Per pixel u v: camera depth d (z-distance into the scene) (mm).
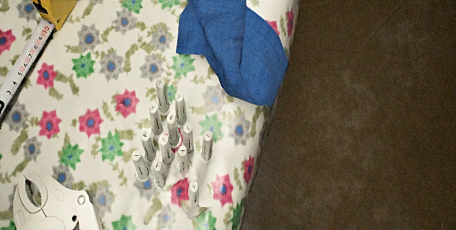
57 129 455
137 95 471
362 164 1467
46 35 476
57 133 454
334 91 1532
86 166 447
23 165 443
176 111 439
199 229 435
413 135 1508
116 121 462
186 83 479
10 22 484
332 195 1431
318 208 1417
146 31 493
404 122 1519
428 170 1478
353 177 1453
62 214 418
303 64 1552
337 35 1593
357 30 1604
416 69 1578
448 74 1581
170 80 479
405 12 1639
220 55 455
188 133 405
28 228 412
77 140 454
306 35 1584
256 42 487
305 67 1549
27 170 442
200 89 478
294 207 1412
